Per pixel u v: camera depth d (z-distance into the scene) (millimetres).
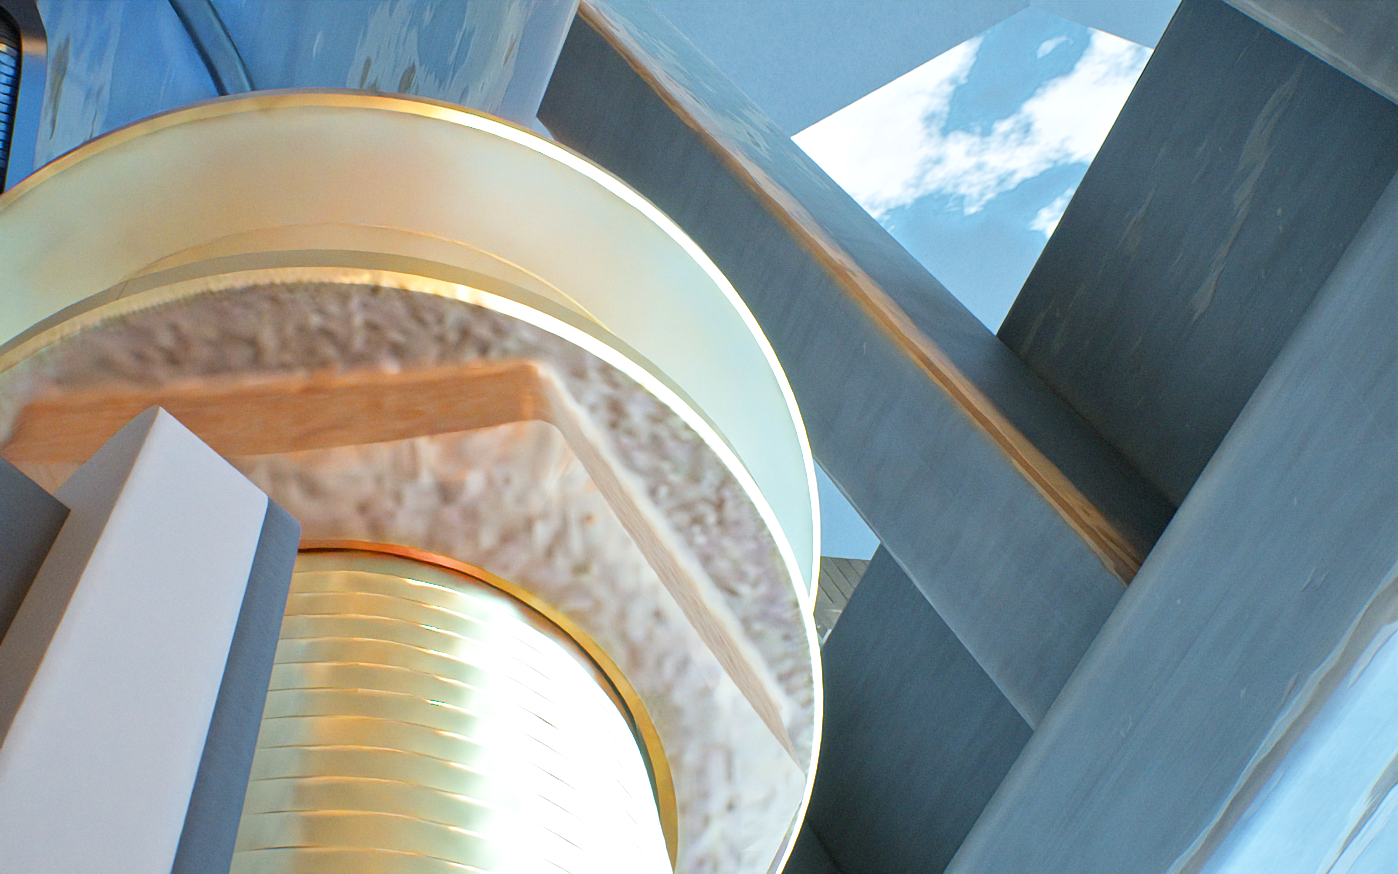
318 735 65
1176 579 235
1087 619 288
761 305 376
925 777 371
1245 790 223
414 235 106
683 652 83
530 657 78
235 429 79
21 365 82
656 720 84
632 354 89
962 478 317
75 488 60
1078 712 248
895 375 336
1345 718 217
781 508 116
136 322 82
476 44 364
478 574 80
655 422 89
